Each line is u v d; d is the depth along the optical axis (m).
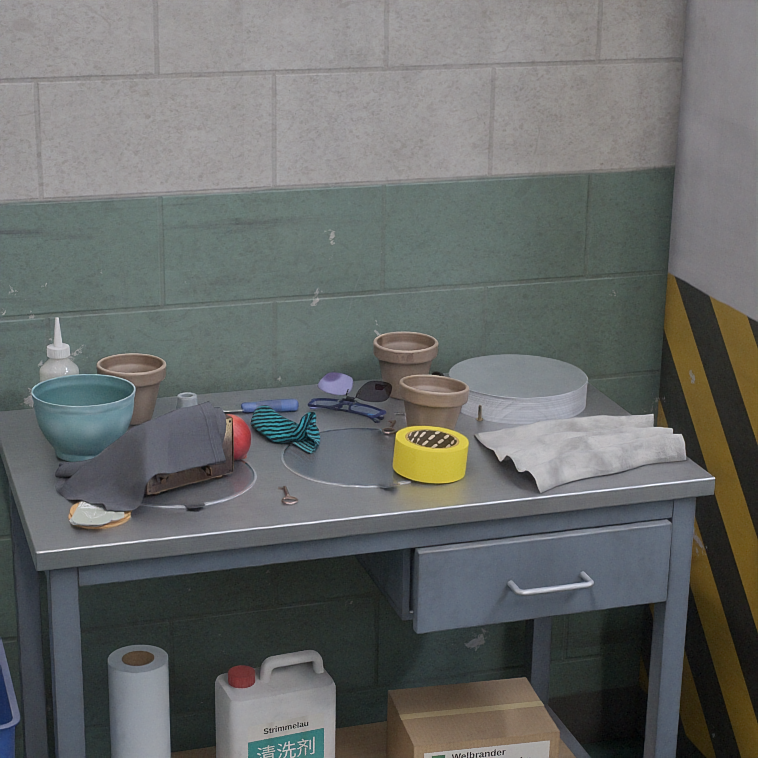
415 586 2.629
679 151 3.219
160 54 2.886
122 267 2.979
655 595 2.755
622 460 2.728
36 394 2.742
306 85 2.978
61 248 2.937
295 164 3.016
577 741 3.270
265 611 3.270
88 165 2.907
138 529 2.485
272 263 3.059
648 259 3.284
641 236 3.264
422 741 2.966
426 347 3.065
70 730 2.530
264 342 3.101
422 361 2.991
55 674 2.495
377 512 2.557
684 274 3.240
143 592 3.181
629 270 3.279
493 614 2.674
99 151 2.905
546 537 2.662
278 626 3.288
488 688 3.146
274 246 3.050
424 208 3.114
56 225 2.922
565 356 3.295
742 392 3.067
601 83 3.143
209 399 3.023
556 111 3.133
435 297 3.175
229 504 2.578
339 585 3.301
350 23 2.967
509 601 2.675
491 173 3.132
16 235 2.907
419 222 3.119
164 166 2.947
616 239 3.250
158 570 2.493
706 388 3.195
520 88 3.098
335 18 2.957
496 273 3.197
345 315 3.132
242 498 2.601
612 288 3.280
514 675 3.486
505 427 2.911
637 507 2.707
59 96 2.857
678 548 2.755
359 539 2.576
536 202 3.177
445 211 3.128
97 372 2.874
